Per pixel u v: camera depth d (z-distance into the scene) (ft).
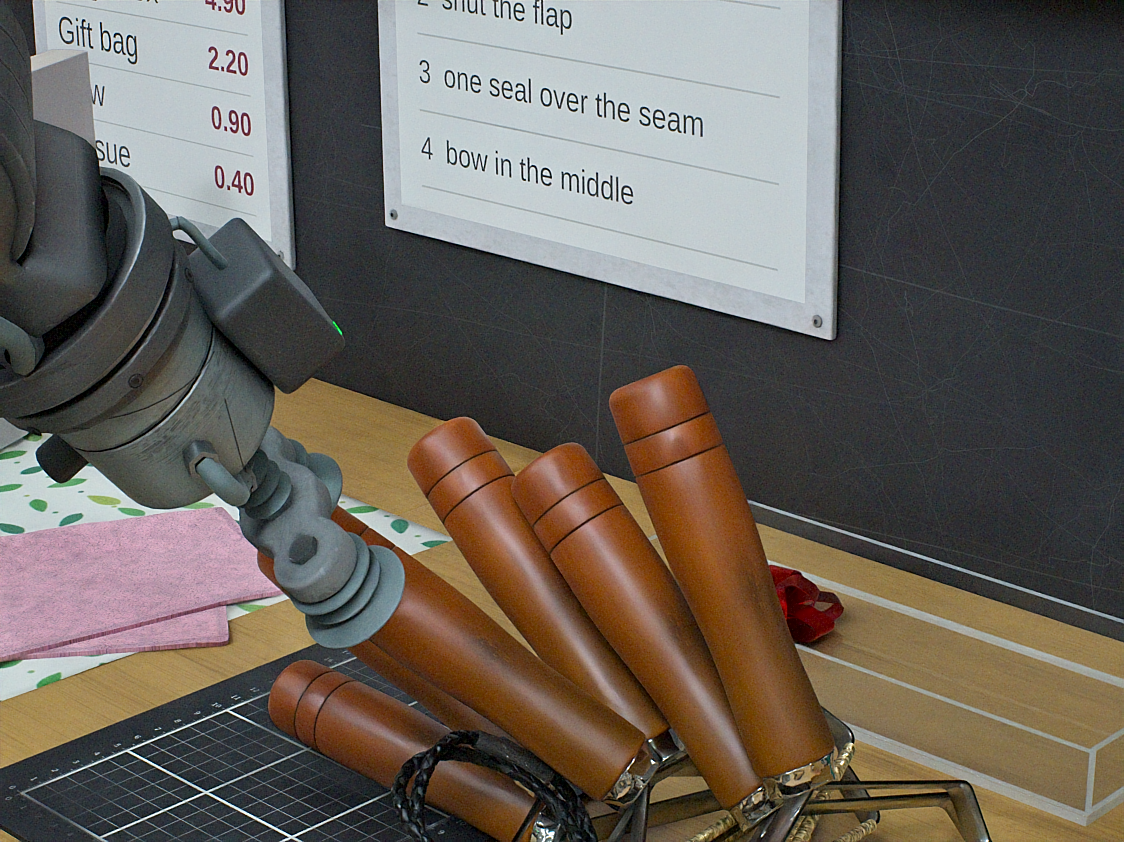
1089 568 3.485
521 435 4.263
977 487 3.593
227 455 2.137
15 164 1.857
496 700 2.702
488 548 2.840
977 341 3.526
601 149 3.931
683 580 2.632
